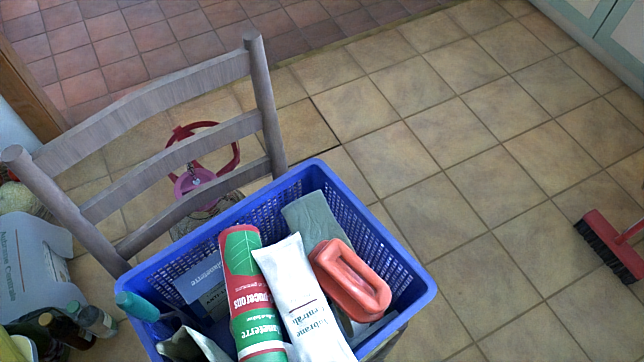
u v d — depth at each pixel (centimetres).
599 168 158.2
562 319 130.1
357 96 174.9
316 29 195.2
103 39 191.5
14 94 129.8
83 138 57.7
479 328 128.6
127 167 156.9
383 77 180.4
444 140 164.0
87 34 192.8
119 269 75.4
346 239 76.4
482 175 156.2
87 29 194.8
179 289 71.3
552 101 174.6
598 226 137.2
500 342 126.6
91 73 180.5
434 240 143.1
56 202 59.3
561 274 137.4
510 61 186.0
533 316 130.5
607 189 153.6
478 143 163.5
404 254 69.9
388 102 173.6
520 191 152.9
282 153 83.4
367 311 66.9
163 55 186.1
